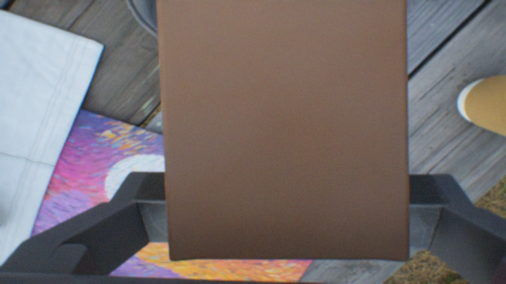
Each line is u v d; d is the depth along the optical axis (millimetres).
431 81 310
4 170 305
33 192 310
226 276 342
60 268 74
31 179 308
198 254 85
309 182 83
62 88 292
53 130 299
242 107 83
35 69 289
